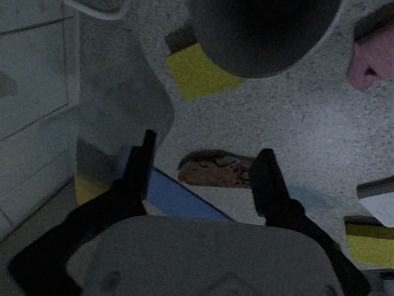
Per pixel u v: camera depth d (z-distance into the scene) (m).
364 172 0.271
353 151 0.258
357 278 0.111
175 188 0.456
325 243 0.116
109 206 0.105
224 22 0.156
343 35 0.193
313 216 0.358
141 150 0.123
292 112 0.254
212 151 0.350
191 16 0.124
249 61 0.145
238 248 0.085
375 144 0.244
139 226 0.083
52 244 0.092
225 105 0.283
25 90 0.284
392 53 0.173
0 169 0.338
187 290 0.072
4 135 0.301
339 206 0.323
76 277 0.513
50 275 0.085
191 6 0.122
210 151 0.351
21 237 0.510
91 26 0.285
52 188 0.550
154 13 0.242
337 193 0.308
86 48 0.311
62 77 0.328
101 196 0.107
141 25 0.257
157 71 0.289
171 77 0.287
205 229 0.087
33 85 0.290
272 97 0.252
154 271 0.074
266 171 0.141
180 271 0.075
